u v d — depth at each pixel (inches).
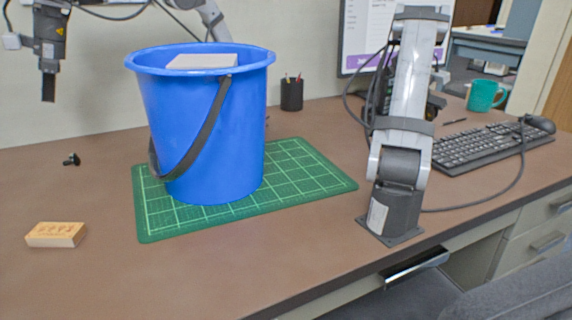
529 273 12.16
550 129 38.81
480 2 241.62
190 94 21.24
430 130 21.10
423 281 33.63
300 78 45.47
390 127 21.26
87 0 26.91
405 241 22.71
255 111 24.19
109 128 38.81
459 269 38.61
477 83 44.20
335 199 27.02
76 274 19.91
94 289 18.96
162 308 17.90
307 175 30.09
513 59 95.75
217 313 17.66
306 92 49.36
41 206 25.83
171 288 19.07
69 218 24.56
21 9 30.92
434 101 35.83
